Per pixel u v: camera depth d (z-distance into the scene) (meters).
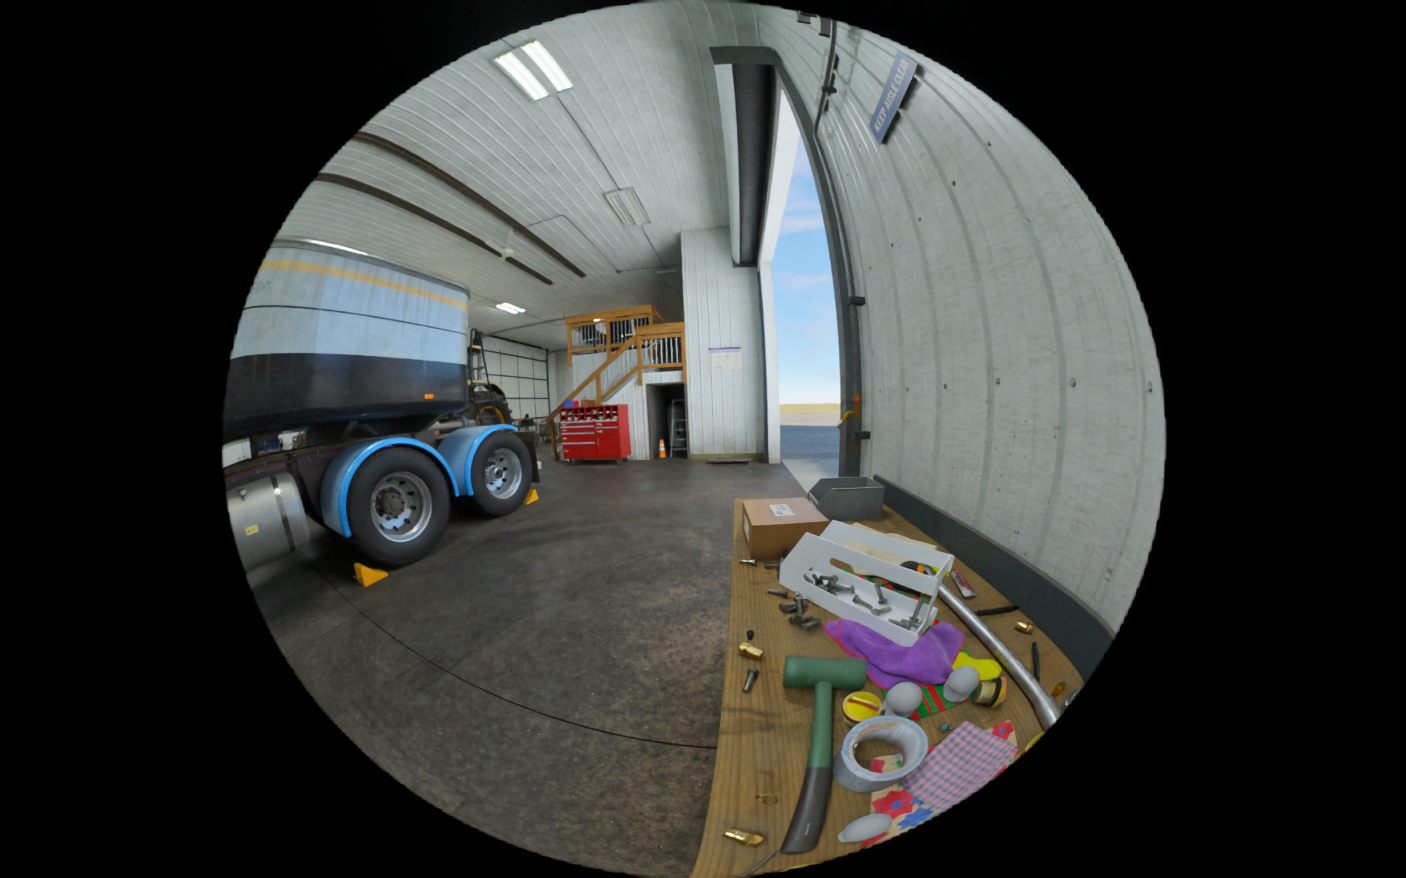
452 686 0.829
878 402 1.207
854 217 1.096
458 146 2.086
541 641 1.289
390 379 1.778
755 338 6.038
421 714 0.581
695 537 2.652
